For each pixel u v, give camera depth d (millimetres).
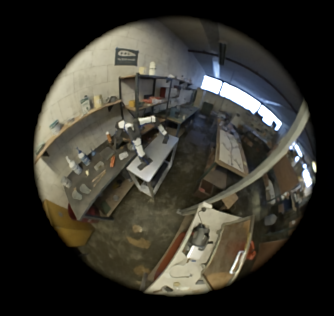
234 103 4555
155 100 1158
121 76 660
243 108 4395
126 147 1015
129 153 960
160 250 768
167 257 592
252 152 3487
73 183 467
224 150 1408
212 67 2258
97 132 833
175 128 2932
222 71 2261
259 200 1570
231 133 2103
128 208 1184
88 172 638
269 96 1494
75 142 538
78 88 266
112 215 992
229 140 1747
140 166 880
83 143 666
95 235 561
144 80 1053
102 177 668
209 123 4487
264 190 1849
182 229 991
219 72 2582
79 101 375
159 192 1535
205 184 1571
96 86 462
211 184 1492
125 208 1167
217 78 3937
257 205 1454
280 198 1509
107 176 695
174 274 197
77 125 492
